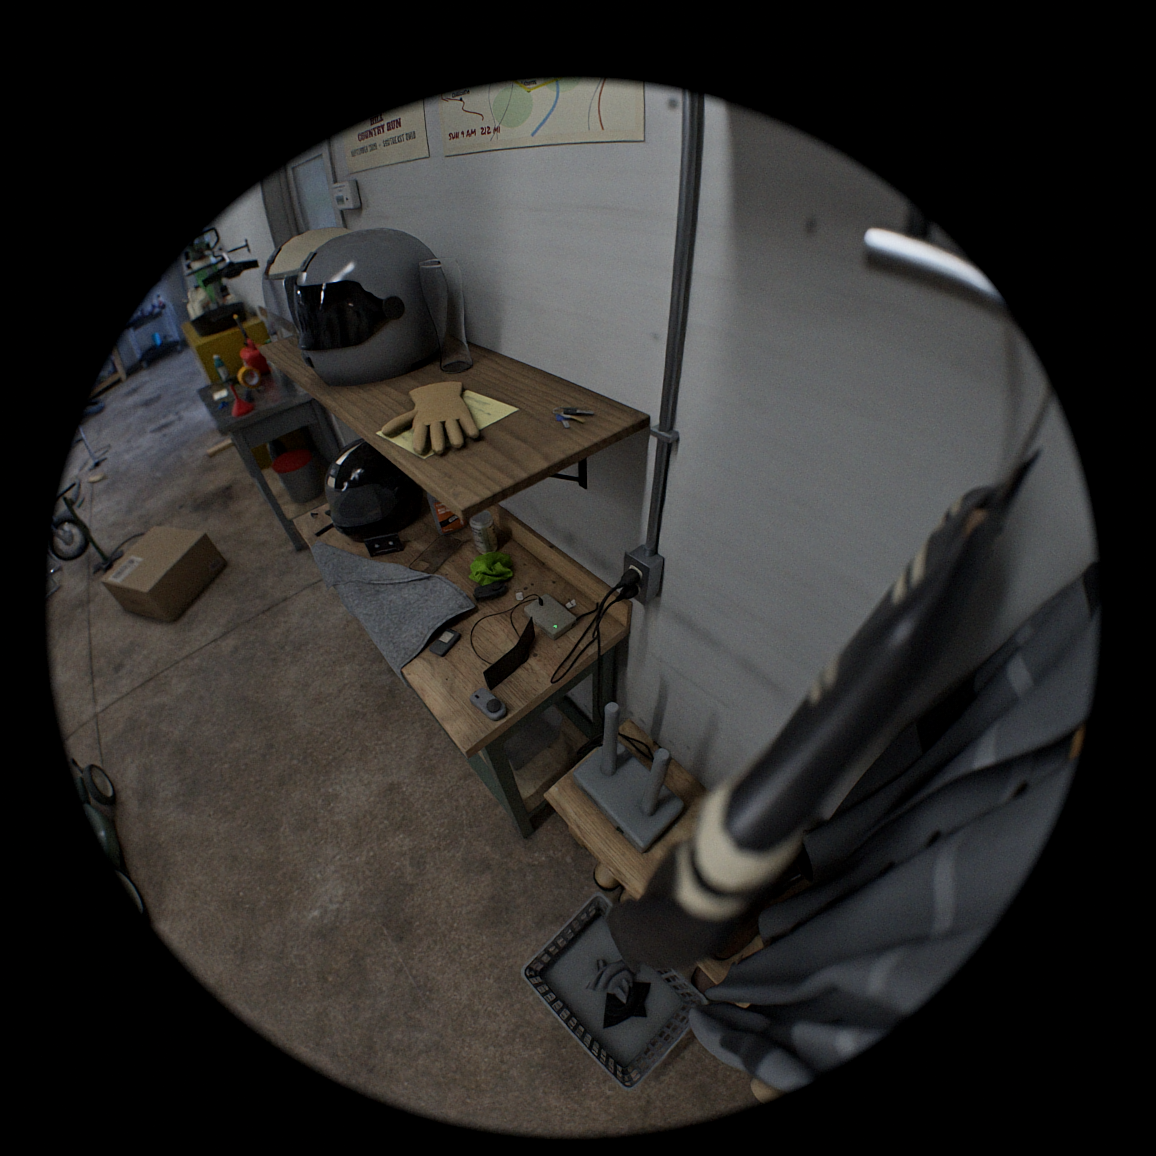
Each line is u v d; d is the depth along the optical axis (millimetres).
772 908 629
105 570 2753
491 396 813
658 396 712
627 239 594
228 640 2318
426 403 762
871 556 580
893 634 209
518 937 1435
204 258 2599
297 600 2497
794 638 761
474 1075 1165
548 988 1311
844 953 360
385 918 1473
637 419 735
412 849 1630
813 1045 244
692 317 592
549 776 1603
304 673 2167
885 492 523
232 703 2058
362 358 836
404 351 866
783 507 647
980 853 234
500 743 1092
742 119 391
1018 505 412
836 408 516
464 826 1685
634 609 1101
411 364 900
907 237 174
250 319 2660
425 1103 1093
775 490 643
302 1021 1237
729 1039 337
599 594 1156
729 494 710
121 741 1911
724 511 735
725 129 413
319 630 2346
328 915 1473
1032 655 348
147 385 5422
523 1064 1189
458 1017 1278
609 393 789
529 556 1328
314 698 2072
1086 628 275
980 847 237
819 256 435
